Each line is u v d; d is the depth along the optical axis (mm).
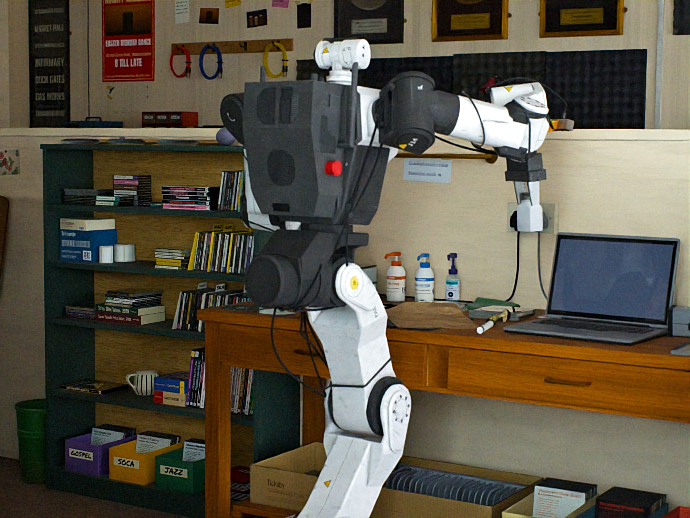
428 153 3800
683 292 3423
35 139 4650
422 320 3329
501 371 3075
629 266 3241
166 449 4288
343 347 2931
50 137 4610
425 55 6653
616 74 6097
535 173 3051
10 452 4836
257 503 3633
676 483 3471
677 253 3177
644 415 2912
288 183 2869
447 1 6558
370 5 6796
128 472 4232
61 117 8039
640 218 3471
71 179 4412
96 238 4314
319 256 2758
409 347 3206
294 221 2837
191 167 4269
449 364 3149
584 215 3555
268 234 3905
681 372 2841
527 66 6336
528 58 6330
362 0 6820
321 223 2788
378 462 2949
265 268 2712
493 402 3746
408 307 3516
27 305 4732
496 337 3084
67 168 4392
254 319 3441
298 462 3847
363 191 2755
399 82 2712
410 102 2676
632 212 3482
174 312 4353
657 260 3202
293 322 3374
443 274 3803
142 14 7638
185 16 7466
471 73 6488
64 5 7958
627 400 2913
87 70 7903
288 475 3568
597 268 3290
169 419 4399
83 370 4515
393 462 2996
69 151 4396
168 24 7539
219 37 7349
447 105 2703
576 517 3172
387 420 2949
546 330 3115
